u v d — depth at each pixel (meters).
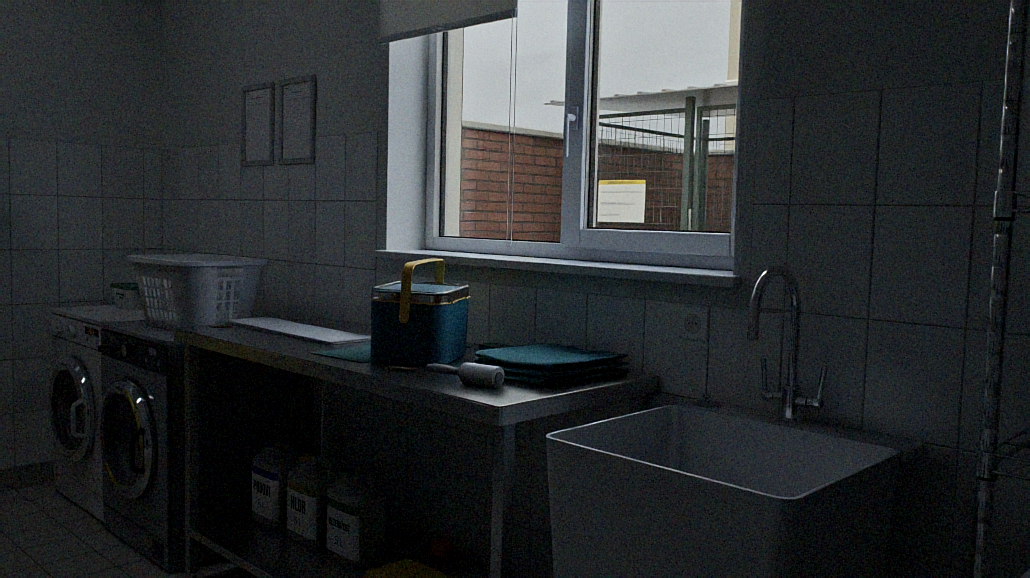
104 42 4.144
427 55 3.189
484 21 2.683
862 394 1.926
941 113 1.788
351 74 3.227
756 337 1.829
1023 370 1.701
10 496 3.907
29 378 4.014
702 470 2.078
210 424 3.178
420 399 2.064
